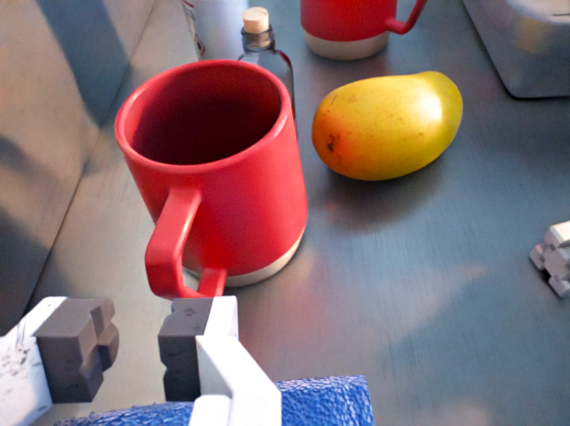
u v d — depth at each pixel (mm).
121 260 253
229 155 260
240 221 184
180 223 155
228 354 75
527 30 263
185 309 90
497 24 287
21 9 244
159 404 184
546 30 255
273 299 230
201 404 63
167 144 226
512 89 316
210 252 198
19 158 236
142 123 201
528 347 204
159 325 225
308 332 217
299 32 408
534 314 214
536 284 225
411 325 215
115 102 357
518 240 243
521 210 256
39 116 256
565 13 391
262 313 225
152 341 220
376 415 190
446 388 195
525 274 229
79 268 252
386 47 381
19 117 238
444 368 201
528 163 280
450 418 187
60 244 264
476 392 193
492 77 342
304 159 297
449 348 207
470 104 322
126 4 392
